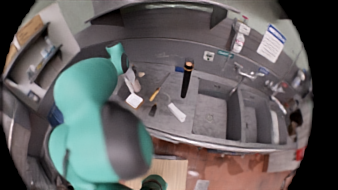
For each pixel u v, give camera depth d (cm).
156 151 128.6
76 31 74.5
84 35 80.8
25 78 30.4
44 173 30.7
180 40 65.6
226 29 43.7
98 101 12.2
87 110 10.5
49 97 72.4
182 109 66.4
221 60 64.8
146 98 74.3
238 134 53.1
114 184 10.5
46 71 61.5
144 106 70.9
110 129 9.0
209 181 92.4
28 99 39.1
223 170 96.5
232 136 60.9
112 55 36.6
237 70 58.8
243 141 46.3
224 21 39.4
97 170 7.3
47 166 43.1
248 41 40.4
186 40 65.2
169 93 74.5
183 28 57.7
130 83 69.7
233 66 63.3
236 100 68.0
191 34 59.8
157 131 58.8
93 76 12.0
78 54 103.8
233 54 54.5
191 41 64.0
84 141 8.0
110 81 16.9
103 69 15.1
